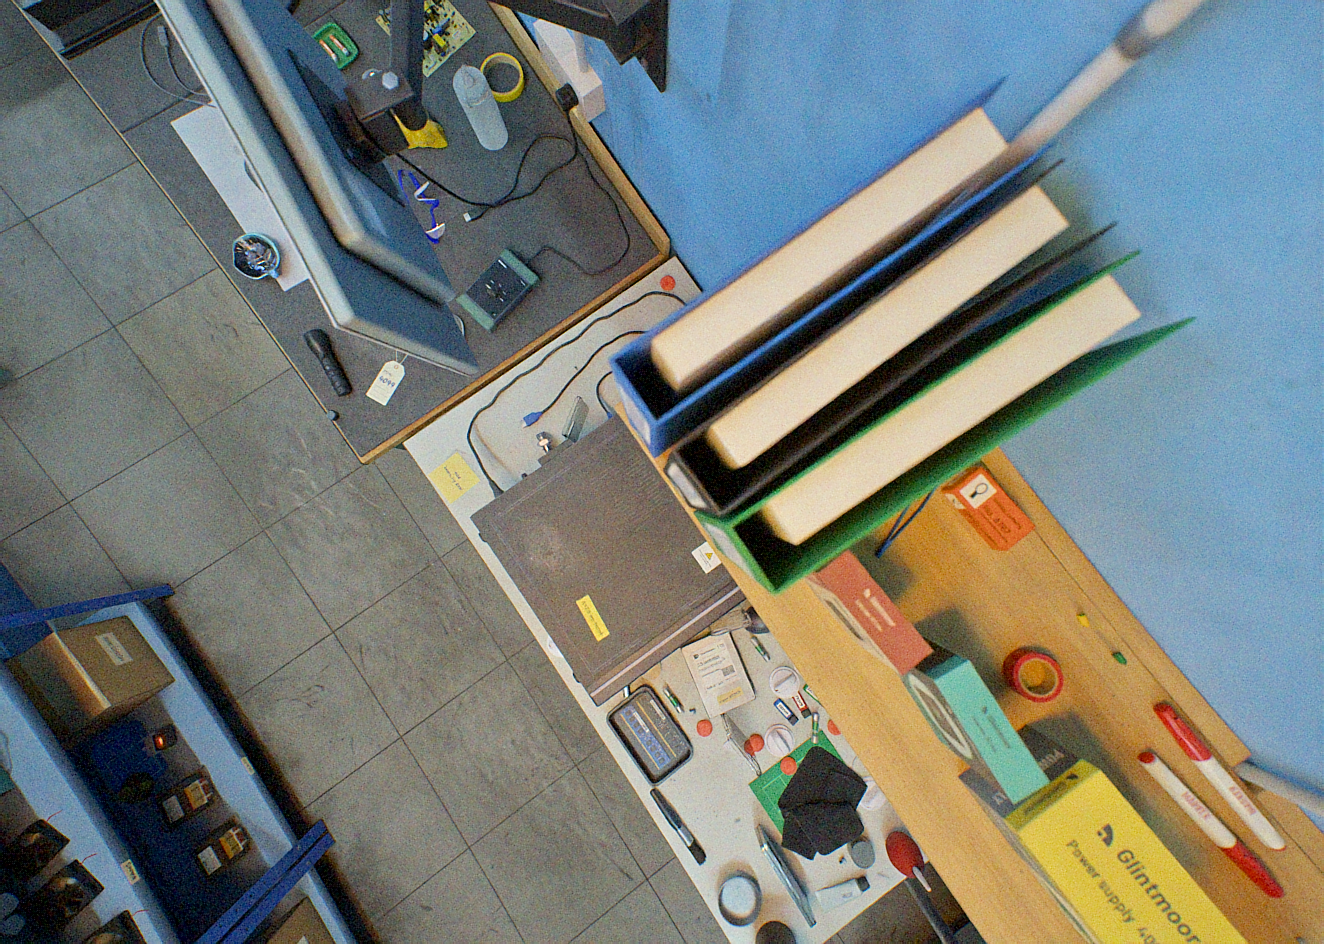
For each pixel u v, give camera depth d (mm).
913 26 459
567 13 772
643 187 1266
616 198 1342
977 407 381
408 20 706
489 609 2077
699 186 993
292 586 2083
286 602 2080
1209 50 328
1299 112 315
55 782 1524
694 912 2020
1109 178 402
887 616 547
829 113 596
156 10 1358
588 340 1302
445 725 2055
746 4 613
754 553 513
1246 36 315
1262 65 316
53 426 2116
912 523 681
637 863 2030
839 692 670
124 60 1357
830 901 1227
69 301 2141
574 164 1346
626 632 1093
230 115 579
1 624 1615
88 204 2161
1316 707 553
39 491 2104
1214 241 375
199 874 1829
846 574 549
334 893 2026
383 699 2060
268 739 2054
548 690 2061
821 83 581
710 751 1250
